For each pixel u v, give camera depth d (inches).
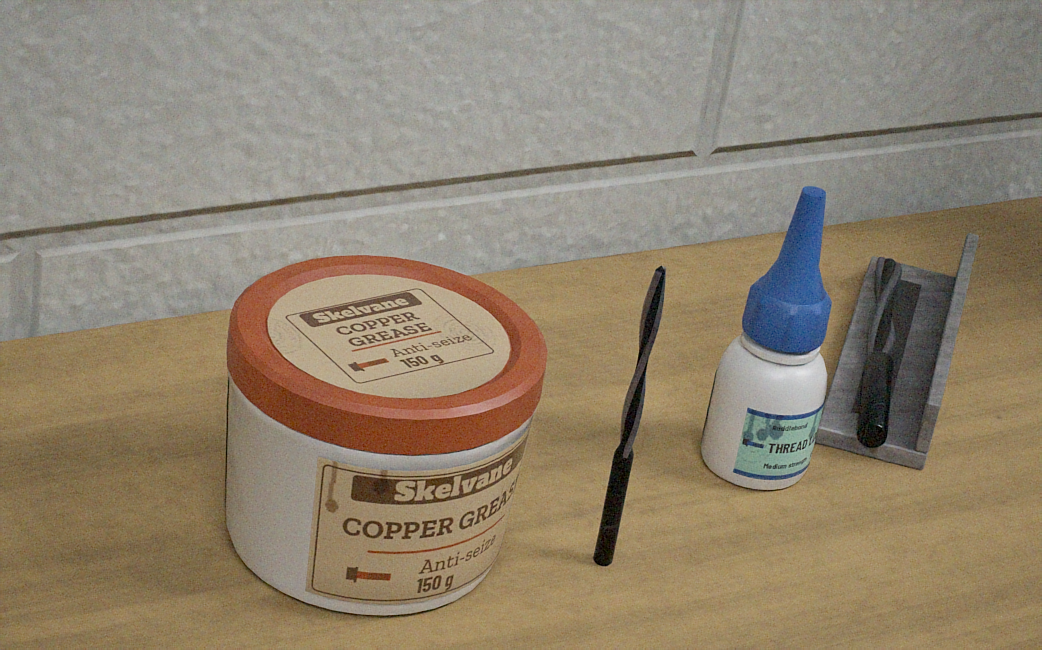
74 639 21.86
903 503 26.00
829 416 26.95
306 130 27.28
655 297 22.72
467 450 21.98
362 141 27.74
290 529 22.42
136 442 24.87
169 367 26.26
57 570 22.74
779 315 24.93
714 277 29.97
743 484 25.75
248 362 21.98
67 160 25.89
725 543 24.84
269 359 21.95
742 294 29.69
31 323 26.69
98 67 25.51
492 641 22.81
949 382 28.51
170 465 24.60
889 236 31.73
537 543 24.36
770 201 31.48
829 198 32.00
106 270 26.85
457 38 27.69
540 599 23.52
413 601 22.76
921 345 28.73
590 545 24.46
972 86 32.31
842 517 25.59
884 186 32.41
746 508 25.48
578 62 28.74
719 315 29.13
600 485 25.47
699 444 26.47
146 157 26.38
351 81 27.25
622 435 23.50
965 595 24.61
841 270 30.66
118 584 22.70
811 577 24.52
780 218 31.73
